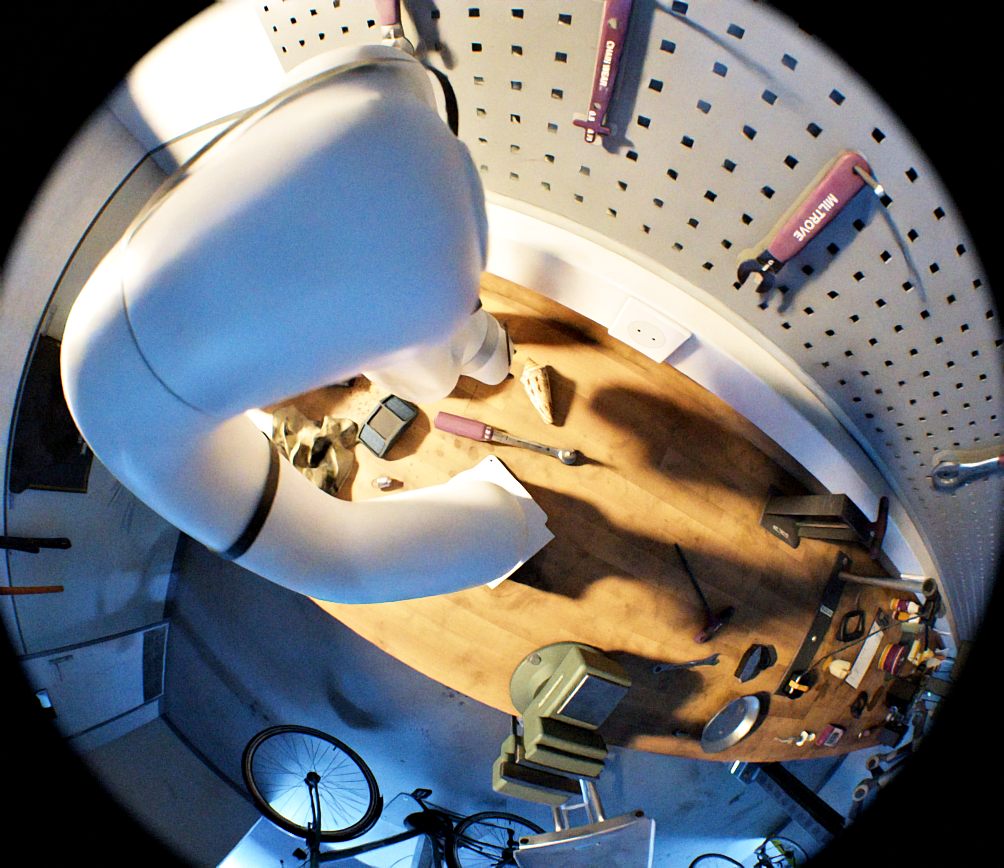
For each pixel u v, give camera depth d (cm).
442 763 114.5
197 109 19.4
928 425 13.7
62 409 40.9
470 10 9.2
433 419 49.4
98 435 5.1
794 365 28.8
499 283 48.9
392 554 18.9
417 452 48.6
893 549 29.0
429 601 45.1
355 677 123.8
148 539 104.3
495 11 8.6
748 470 46.6
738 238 19.9
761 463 46.7
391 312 5.8
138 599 98.0
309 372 6.7
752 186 14.4
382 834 100.3
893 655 29.4
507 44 11.8
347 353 6.5
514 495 39.8
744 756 35.6
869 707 30.2
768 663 38.3
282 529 15.0
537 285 39.6
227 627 127.3
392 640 44.2
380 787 110.3
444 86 6.0
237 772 105.5
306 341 5.7
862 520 26.7
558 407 49.1
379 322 5.9
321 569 17.6
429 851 76.1
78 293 35.5
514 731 42.9
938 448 13.9
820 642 38.9
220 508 11.0
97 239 33.0
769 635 41.2
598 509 46.6
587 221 29.0
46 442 35.3
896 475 23.0
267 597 130.5
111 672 65.9
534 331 51.2
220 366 5.3
